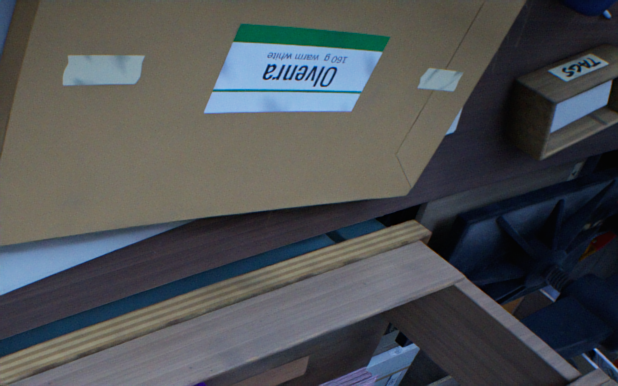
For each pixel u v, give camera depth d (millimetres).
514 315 3872
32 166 448
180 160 512
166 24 405
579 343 1108
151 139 481
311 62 490
